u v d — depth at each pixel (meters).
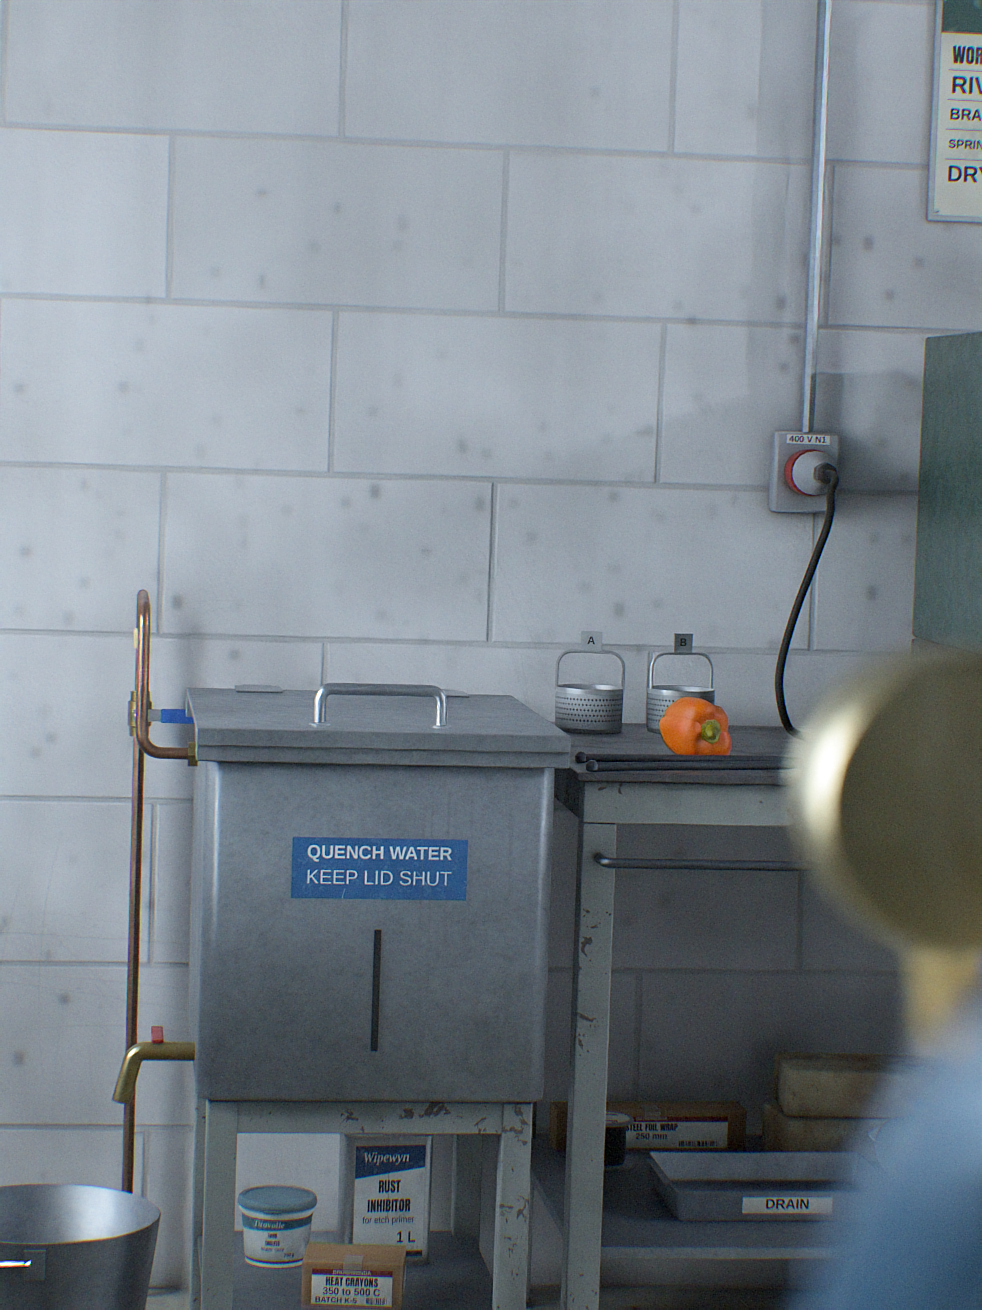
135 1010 4.048
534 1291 4.199
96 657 4.071
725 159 4.126
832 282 4.158
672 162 4.118
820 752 0.584
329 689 3.454
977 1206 0.239
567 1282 3.549
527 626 4.141
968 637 3.868
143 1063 4.121
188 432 4.064
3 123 4.003
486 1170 4.191
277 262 4.062
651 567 4.156
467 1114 3.482
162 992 4.117
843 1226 0.262
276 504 4.086
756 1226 3.679
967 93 4.155
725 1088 4.225
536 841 3.453
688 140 4.118
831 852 0.581
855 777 0.580
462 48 4.071
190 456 4.067
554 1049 4.190
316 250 4.067
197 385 4.061
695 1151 4.058
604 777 3.498
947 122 4.154
